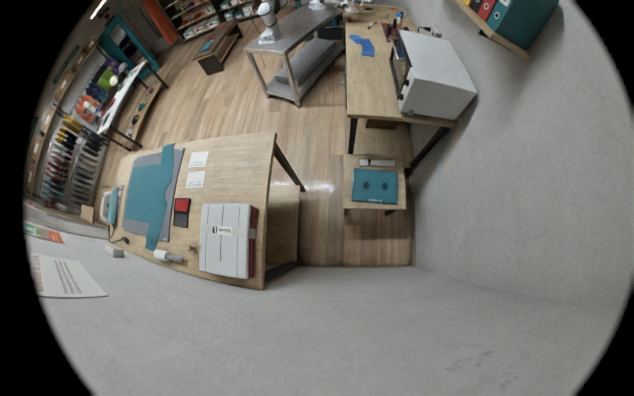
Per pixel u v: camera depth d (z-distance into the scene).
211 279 0.684
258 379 0.181
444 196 1.061
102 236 1.322
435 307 0.492
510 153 0.504
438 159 1.131
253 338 0.307
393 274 1.160
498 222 0.582
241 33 2.267
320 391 0.173
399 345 0.301
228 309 0.434
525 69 0.317
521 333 0.192
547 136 0.309
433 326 0.363
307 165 1.746
